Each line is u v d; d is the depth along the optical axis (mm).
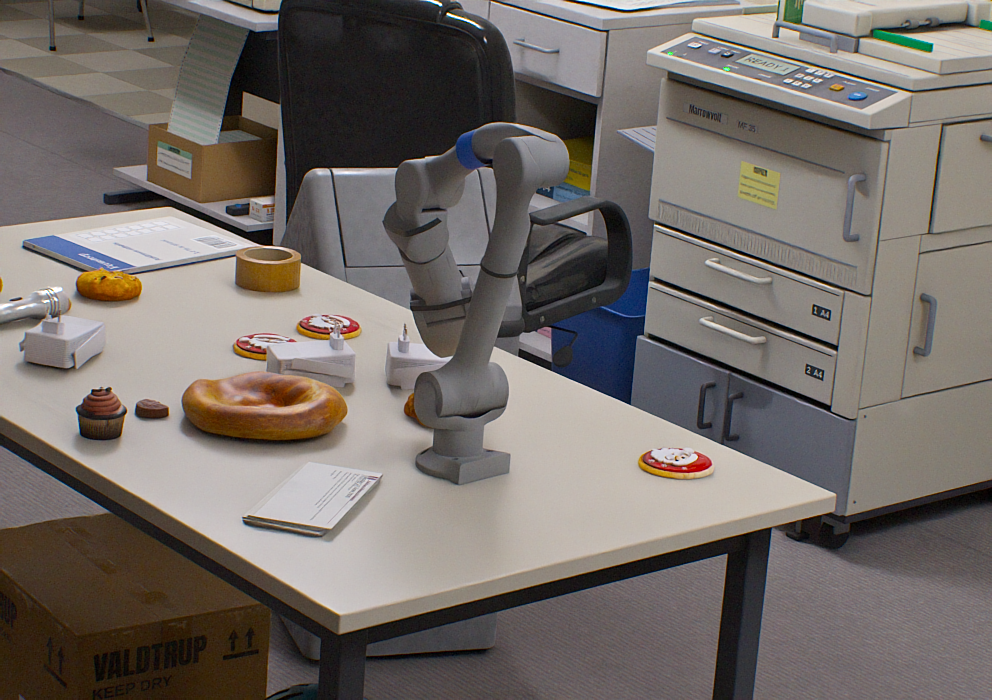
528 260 5298
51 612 3993
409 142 4950
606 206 5122
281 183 6836
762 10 5550
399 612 3016
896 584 5144
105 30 9892
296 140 5104
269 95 7521
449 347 3602
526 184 3207
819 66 5197
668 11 5936
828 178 5105
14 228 4406
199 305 4060
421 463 3423
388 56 4886
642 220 6041
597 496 3381
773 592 5060
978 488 5470
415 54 4846
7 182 7627
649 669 4676
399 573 3088
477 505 3320
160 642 4003
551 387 3796
